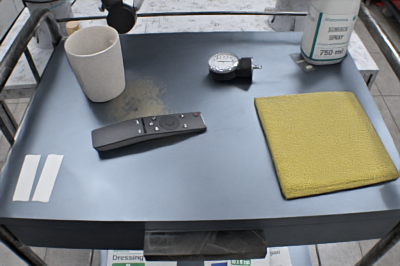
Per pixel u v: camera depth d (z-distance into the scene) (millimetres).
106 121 532
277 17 986
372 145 487
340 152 477
